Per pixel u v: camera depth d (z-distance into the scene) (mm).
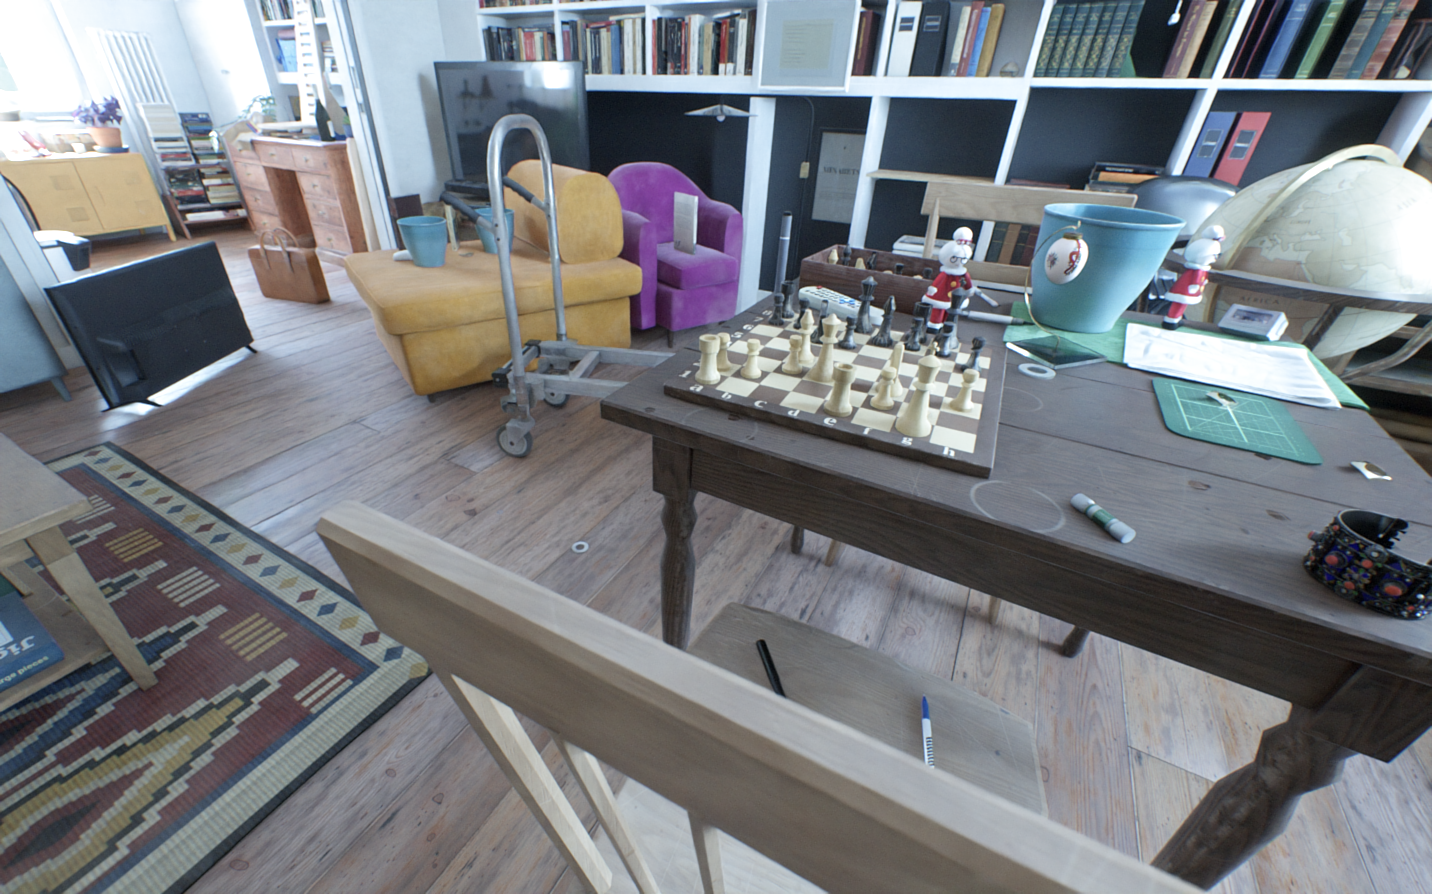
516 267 2343
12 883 868
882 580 1475
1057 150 2424
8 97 3899
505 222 1548
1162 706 1181
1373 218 922
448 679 286
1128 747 1103
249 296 3357
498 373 1832
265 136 3915
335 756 1052
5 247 2207
